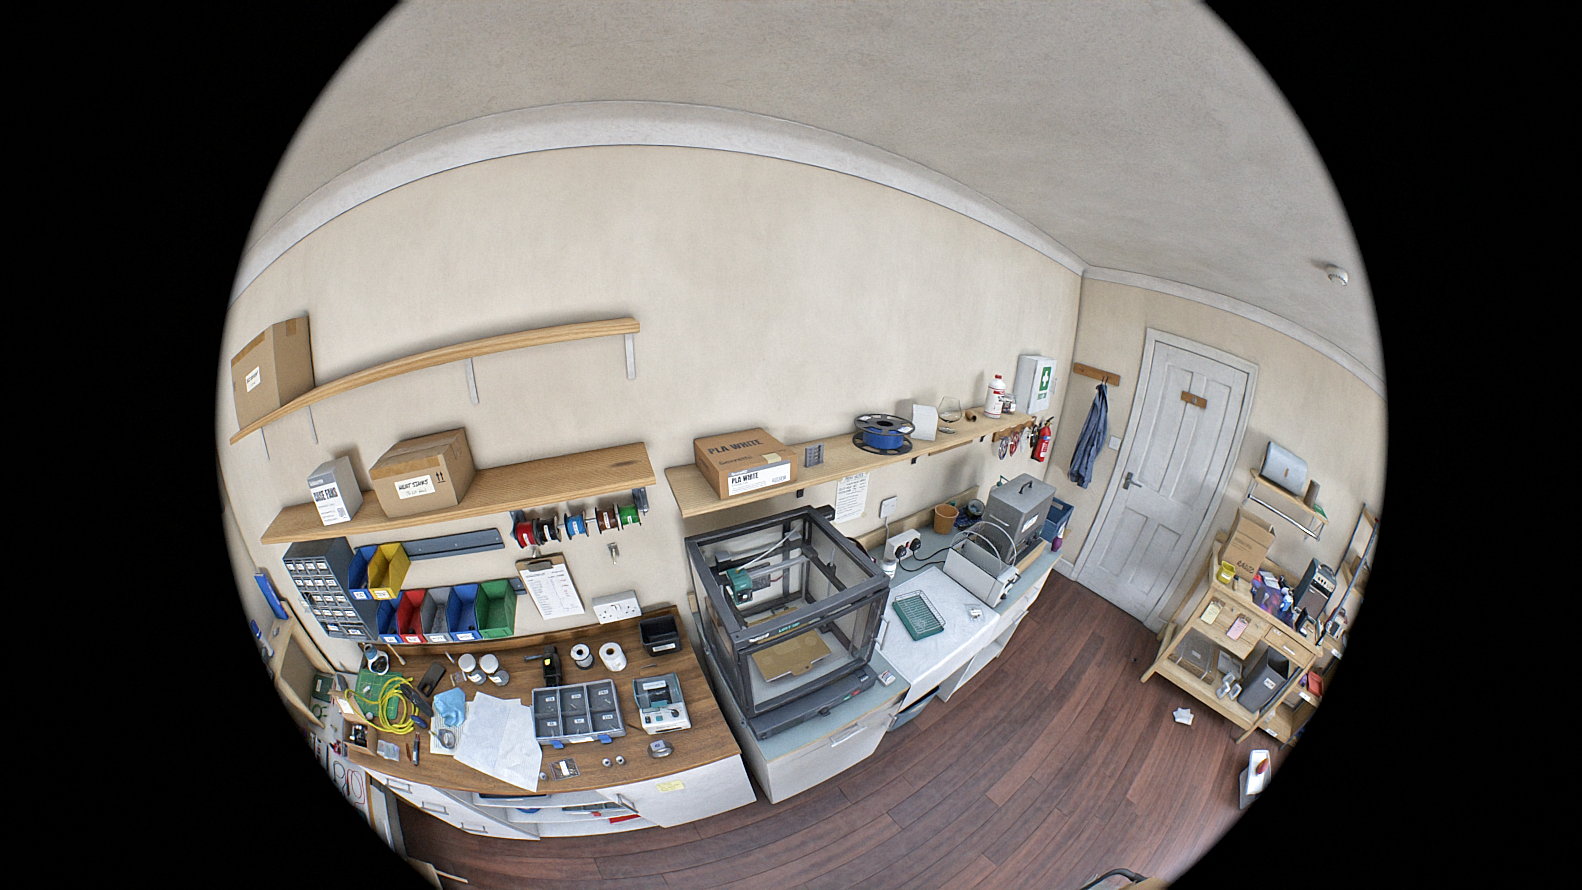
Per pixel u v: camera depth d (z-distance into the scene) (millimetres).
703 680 884
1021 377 1713
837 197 932
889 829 858
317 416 312
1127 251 1186
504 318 619
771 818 935
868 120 672
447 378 573
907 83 476
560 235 626
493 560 744
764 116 667
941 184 1047
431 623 564
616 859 567
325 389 250
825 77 488
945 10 235
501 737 501
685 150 689
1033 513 1220
